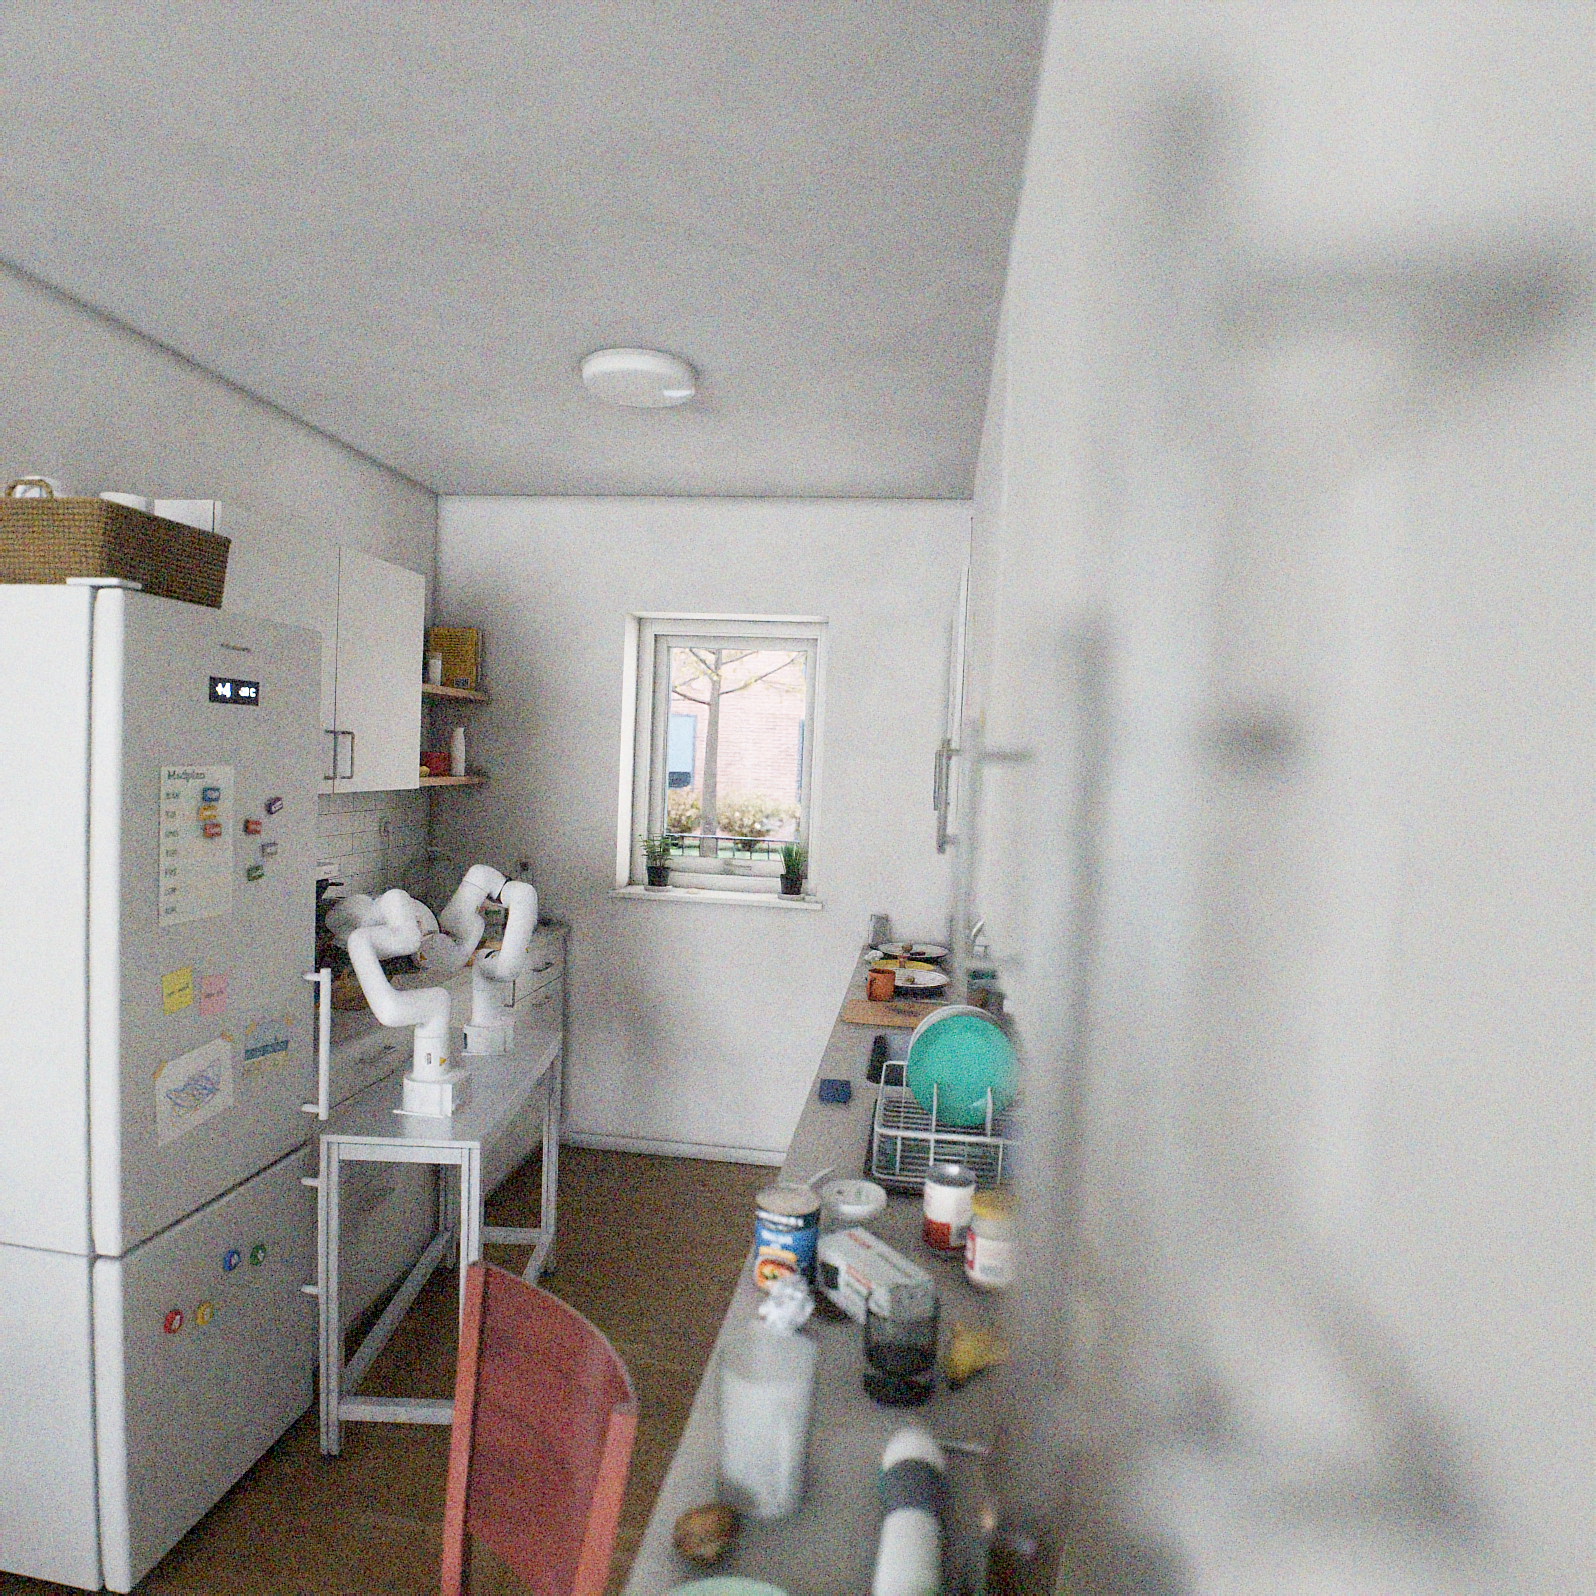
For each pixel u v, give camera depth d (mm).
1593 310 95
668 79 1489
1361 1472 106
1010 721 813
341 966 2586
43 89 1529
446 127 1624
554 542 4070
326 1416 2222
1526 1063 102
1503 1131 105
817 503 3932
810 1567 882
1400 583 136
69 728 1720
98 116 1601
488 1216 3487
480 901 2806
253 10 1355
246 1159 2097
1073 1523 107
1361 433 150
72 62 1464
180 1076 1893
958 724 2811
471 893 2788
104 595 1702
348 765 2953
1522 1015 103
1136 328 102
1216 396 100
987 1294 1369
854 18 1345
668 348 2521
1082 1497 106
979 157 1655
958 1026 1960
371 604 3030
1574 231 98
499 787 4138
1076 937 182
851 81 1477
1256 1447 110
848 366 2591
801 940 4005
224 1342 2041
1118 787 104
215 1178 2002
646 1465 2284
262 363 2704
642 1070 4107
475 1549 2006
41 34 1401
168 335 2521
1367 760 144
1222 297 99
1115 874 104
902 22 1348
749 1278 1387
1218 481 100
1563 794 98
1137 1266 103
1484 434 115
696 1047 4075
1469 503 118
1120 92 386
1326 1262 148
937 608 3889
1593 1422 87
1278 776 181
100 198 1859
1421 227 132
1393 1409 124
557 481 3840
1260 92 205
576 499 4052
